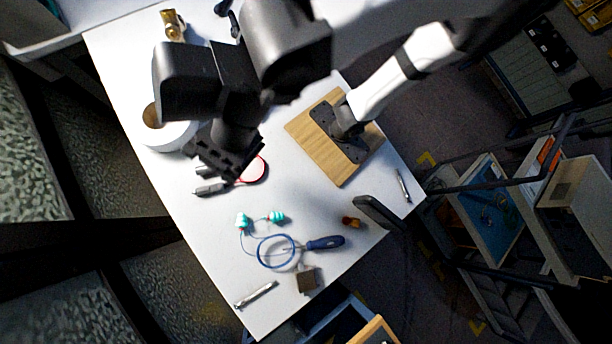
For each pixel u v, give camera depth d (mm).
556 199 597
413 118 1554
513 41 1603
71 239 371
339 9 127
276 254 458
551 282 670
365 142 554
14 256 272
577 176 610
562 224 583
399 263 1271
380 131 573
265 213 473
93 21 476
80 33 465
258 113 209
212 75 147
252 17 138
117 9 498
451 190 903
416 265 1293
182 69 133
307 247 455
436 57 233
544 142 726
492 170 974
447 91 1718
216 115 180
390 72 293
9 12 368
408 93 1602
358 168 549
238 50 171
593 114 1401
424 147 1516
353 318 712
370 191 542
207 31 543
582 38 1220
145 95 417
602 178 623
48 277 286
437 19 159
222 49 160
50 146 445
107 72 458
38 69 501
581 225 536
